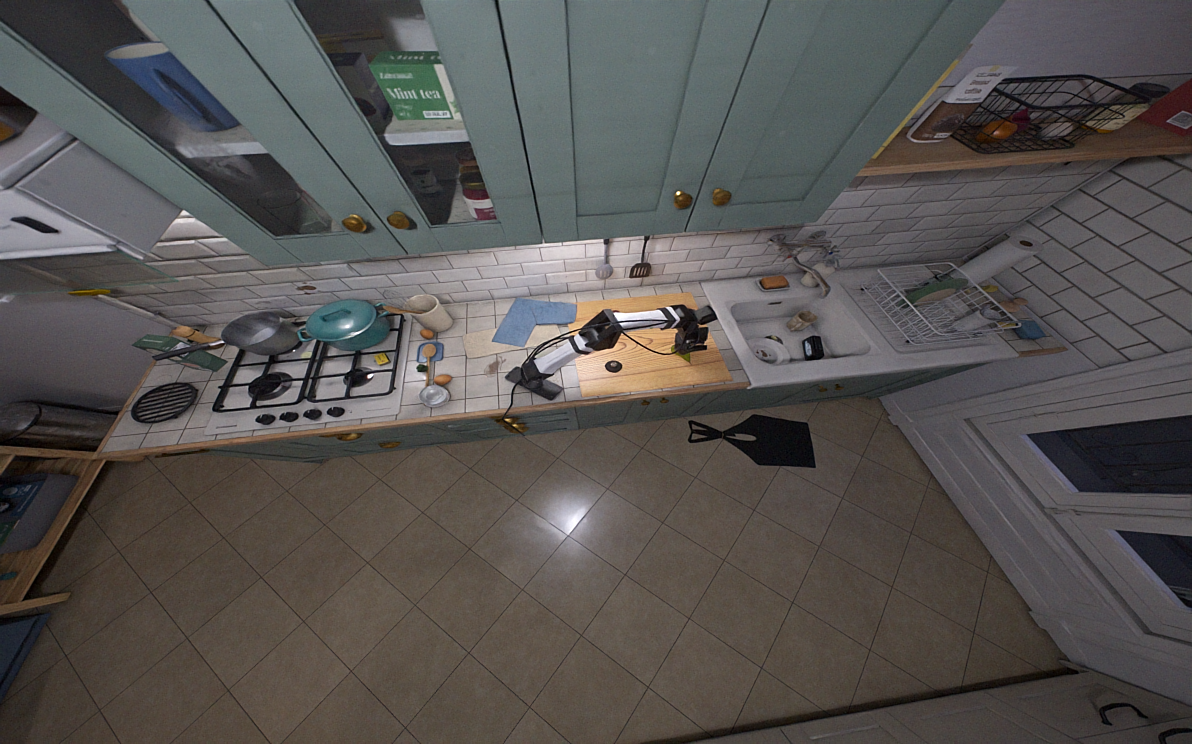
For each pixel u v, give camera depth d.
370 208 0.569
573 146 0.515
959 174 1.008
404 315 1.296
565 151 0.514
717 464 1.822
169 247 0.912
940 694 1.328
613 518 1.677
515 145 0.496
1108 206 1.090
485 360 1.190
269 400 1.099
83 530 1.652
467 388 1.129
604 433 1.919
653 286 1.387
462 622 1.454
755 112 0.492
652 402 1.358
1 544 1.419
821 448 1.869
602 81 0.436
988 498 1.561
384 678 1.357
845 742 1.123
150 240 0.482
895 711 1.219
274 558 1.585
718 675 1.360
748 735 1.195
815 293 1.363
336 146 0.467
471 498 1.729
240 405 1.089
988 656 1.390
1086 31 0.687
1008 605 1.483
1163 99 0.812
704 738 1.264
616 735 1.269
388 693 1.333
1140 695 1.153
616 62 0.418
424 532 1.644
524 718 1.294
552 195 0.588
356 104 0.425
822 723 1.206
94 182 0.432
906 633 1.431
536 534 1.639
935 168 0.750
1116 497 1.203
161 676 1.361
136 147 0.438
